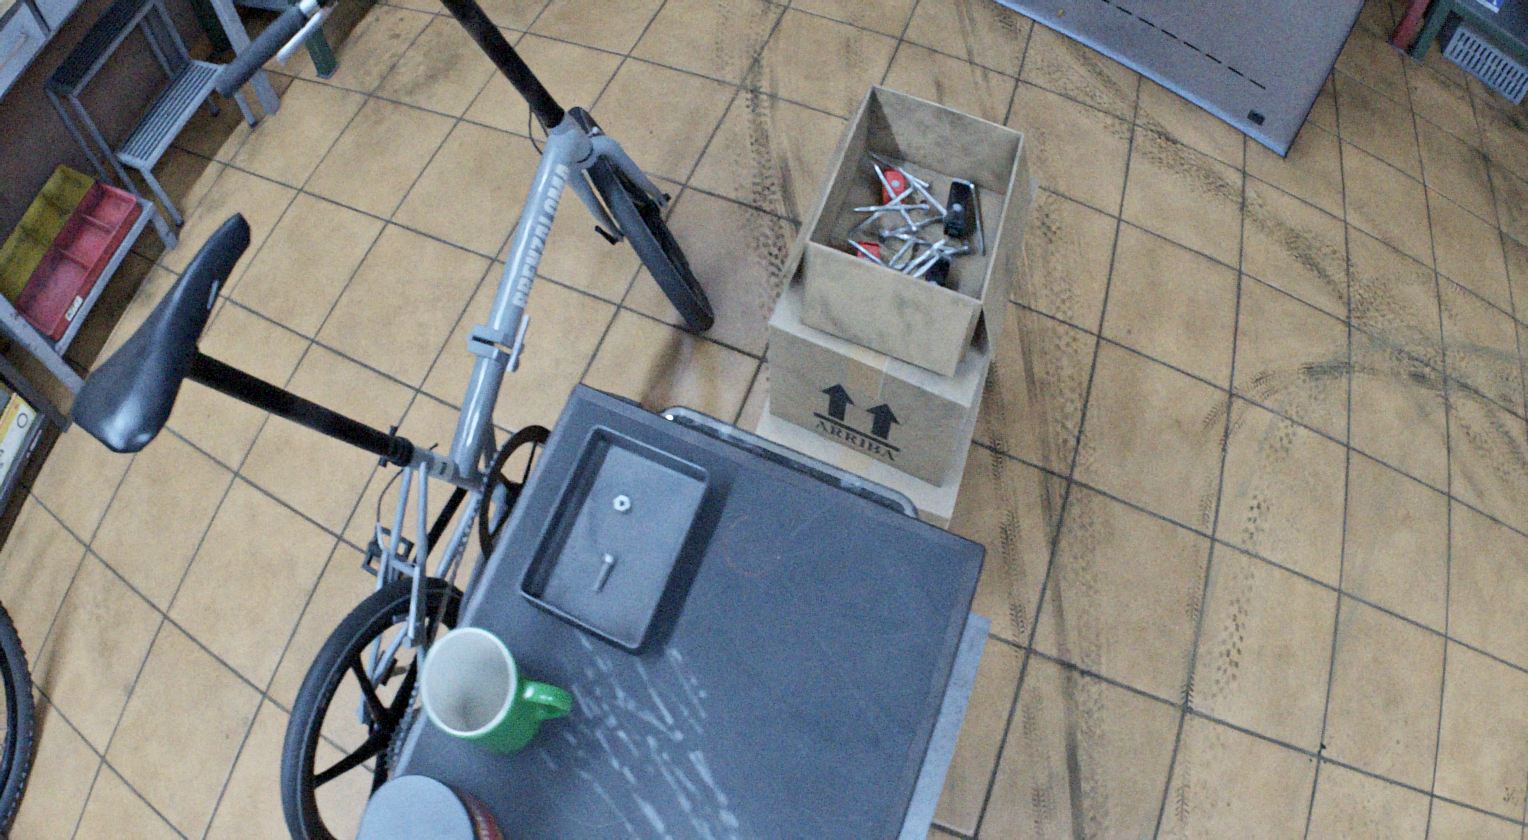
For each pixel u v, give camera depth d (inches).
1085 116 84.48
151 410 26.74
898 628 29.02
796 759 27.17
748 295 74.41
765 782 26.85
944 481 54.03
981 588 63.27
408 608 47.85
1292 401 70.00
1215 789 56.03
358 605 44.61
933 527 30.63
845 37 89.06
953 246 49.84
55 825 52.61
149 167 72.50
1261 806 55.19
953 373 45.11
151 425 26.57
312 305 74.68
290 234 78.56
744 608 29.36
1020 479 67.02
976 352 46.93
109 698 57.97
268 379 71.29
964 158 50.48
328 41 91.78
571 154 52.31
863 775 26.92
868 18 90.55
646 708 27.88
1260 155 83.15
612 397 32.92
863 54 87.86
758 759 27.17
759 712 27.84
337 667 42.29
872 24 90.09
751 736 27.49
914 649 28.70
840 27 89.81
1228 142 83.75
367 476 67.20
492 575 29.81
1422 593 61.72
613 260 76.14
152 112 75.67
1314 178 82.11
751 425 69.10
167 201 76.58
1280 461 67.45
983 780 57.20
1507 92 91.69
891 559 30.08
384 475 67.25
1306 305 74.60
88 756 55.60
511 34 90.26
